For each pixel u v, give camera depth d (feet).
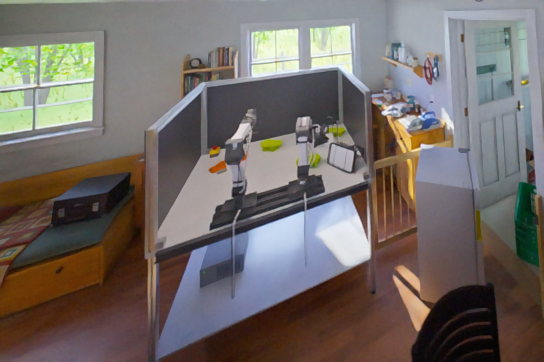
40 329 5.382
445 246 5.525
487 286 3.250
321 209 7.471
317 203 5.312
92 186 7.115
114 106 8.316
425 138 8.141
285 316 5.447
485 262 6.434
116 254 6.774
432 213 5.627
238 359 4.793
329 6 11.594
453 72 8.088
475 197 5.394
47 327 5.413
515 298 5.618
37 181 7.428
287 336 5.107
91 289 6.147
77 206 6.663
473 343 3.127
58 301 5.910
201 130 7.199
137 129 8.523
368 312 5.462
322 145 7.477
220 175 6.246
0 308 5.542
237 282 5.512
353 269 6.386
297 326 5.264
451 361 3.008
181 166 5.792
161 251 4.272
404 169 8.336
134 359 4.849
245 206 5.010
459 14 7.666
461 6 7.648
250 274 5.671
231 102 7.651
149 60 8.765
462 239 5.435
